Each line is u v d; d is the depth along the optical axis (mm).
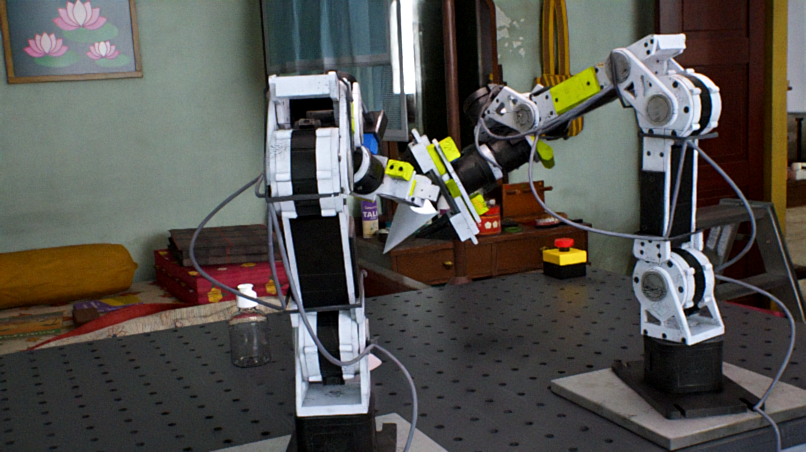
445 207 3744
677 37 1214
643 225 1234
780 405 1186
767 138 4268
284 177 875
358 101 1150
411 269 3409
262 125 3543
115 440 1238
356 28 2548
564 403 1283
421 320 1758
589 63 4100
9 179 3208
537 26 3971
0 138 3180
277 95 904
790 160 10604
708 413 1162
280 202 891
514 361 1480
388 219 3726
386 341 1634
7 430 1300
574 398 1280
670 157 1201
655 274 1224
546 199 4098
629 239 4308
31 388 1478
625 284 1956
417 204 1297
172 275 3053
